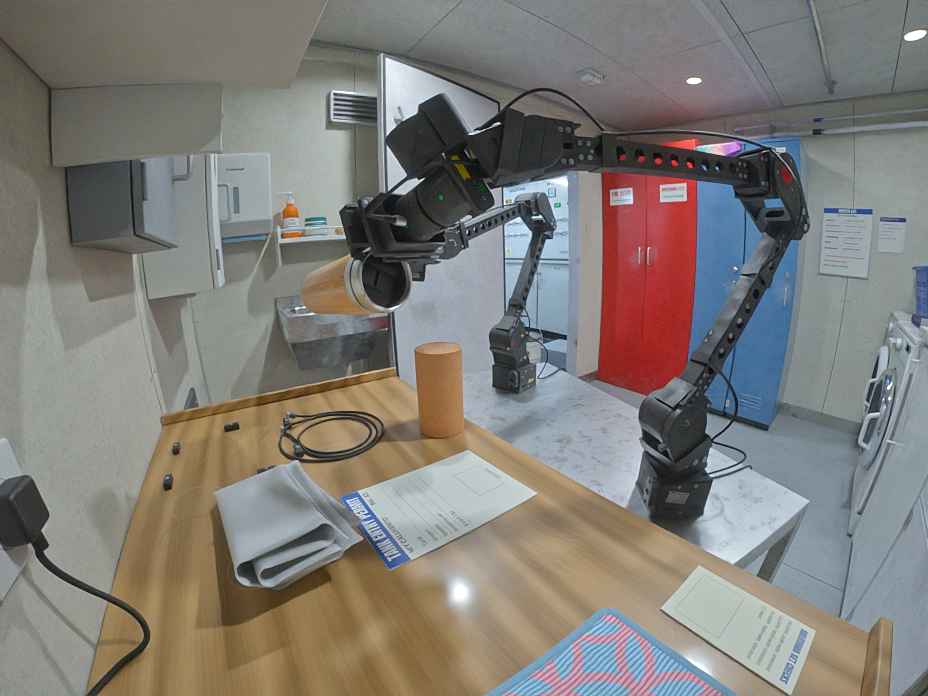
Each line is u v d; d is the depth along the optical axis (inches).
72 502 9.62
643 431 20.17
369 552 14.14
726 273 78.30
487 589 12.16
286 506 13.36
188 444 22.58
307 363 57.70
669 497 18.05
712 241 79.71
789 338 69.42
